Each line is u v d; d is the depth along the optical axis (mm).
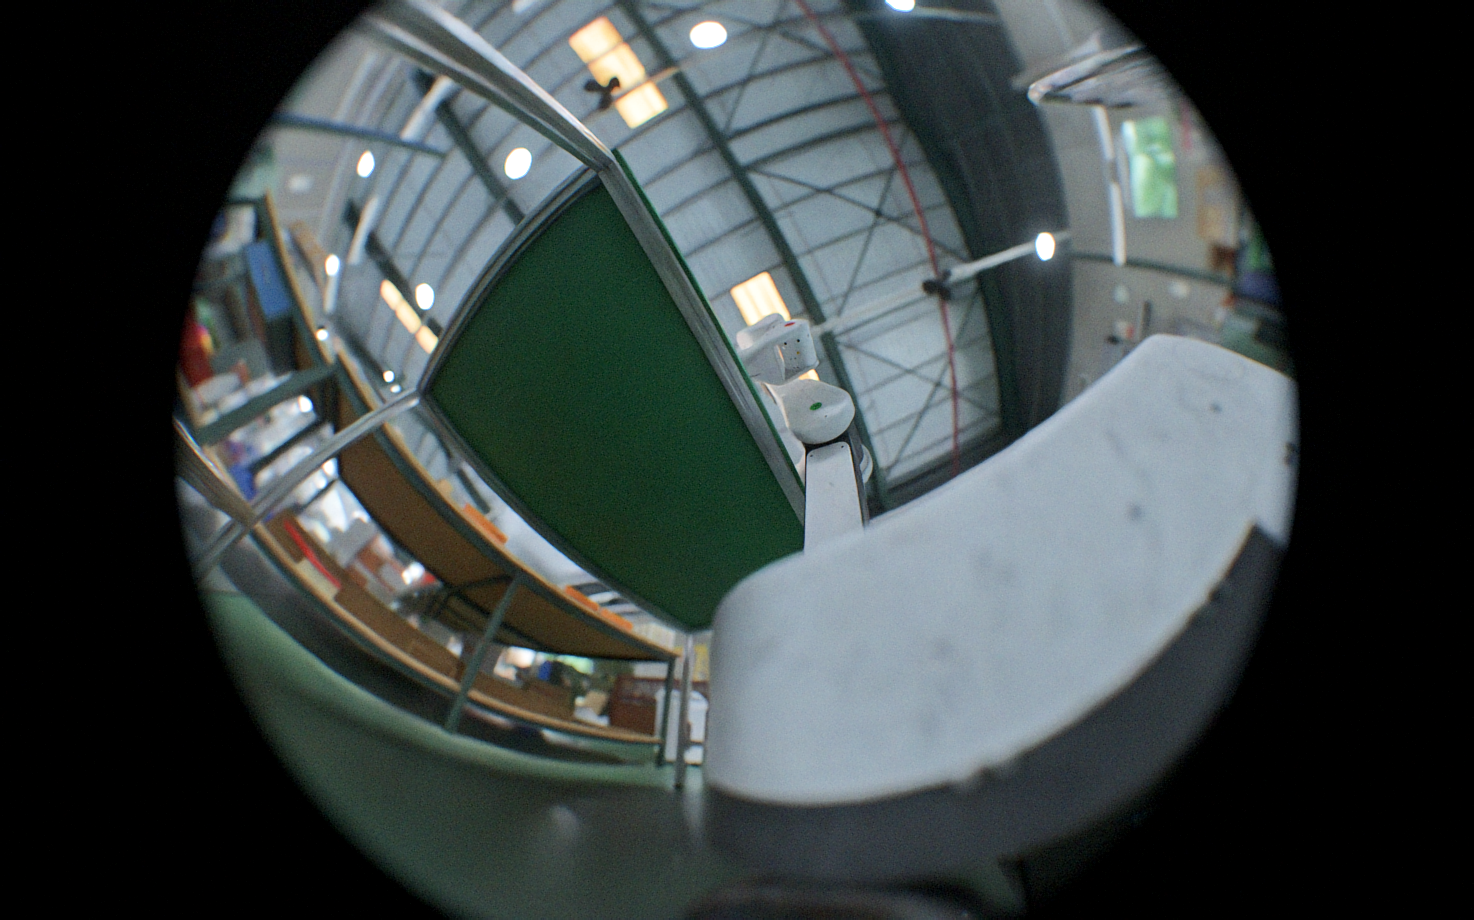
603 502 675
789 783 61
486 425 545
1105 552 50
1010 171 2693
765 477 627
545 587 973
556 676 1535
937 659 76
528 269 372
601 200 324
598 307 423
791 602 142
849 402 528
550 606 1105
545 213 300
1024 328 4964
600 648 1492
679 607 1016
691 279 407
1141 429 57
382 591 595
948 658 74
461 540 835
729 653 145
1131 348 1836
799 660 111
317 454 170
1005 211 3553
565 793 271
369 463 617
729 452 589
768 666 118
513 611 1271
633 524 719
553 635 1456
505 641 2045
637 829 196
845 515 390
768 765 72
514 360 463
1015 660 54
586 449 584
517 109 99
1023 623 62
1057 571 65
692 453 590
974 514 115
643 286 409
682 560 811
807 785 57
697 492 651
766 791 62
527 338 442
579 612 1062
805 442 582
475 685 512
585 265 382
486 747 339
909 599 106
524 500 685
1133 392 69
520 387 496
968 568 97
